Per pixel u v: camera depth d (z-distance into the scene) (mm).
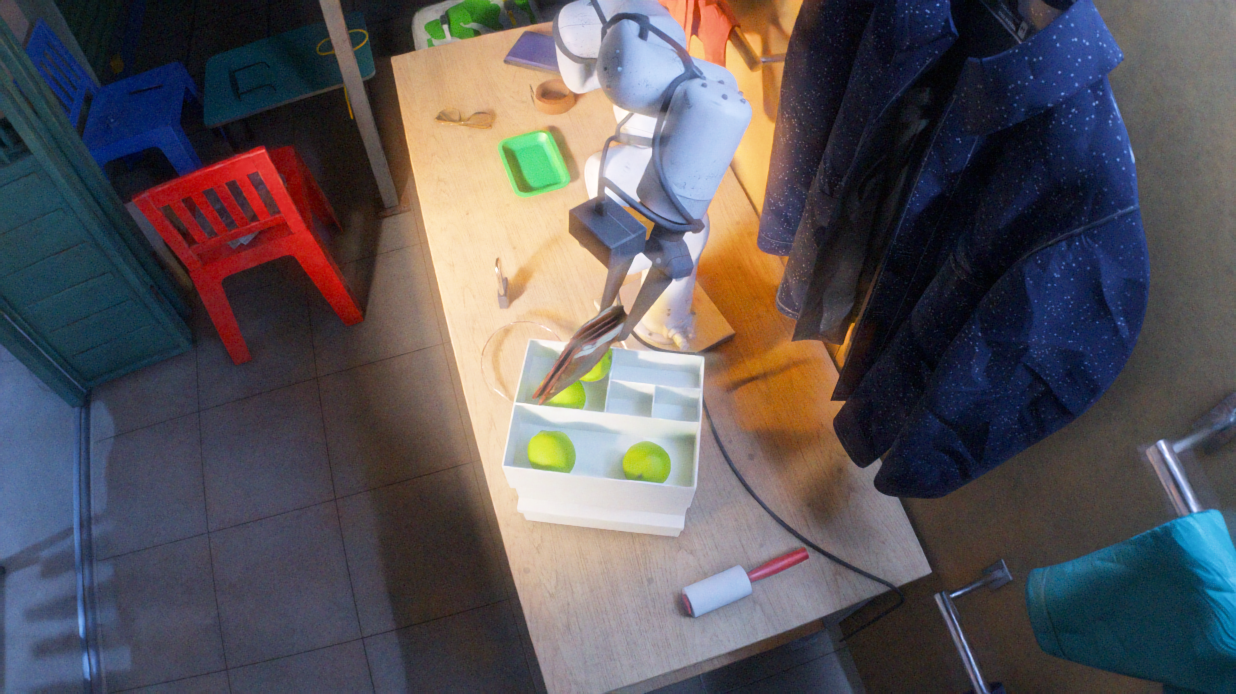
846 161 974
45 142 1481
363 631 1893
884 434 1055
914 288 923
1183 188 601
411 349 2312
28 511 1984
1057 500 909
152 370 2249
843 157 973
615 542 1290
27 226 1605
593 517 1195
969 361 784
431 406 2220
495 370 1445
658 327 1444
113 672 1774
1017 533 1013
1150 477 732
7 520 1964
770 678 1866
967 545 1157
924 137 874
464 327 1490
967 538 1153
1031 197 653
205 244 1860
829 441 1390
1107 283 631
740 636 1215
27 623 1813
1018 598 1039
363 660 1855
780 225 1225
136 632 1838
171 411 2180
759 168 1587
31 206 1572
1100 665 679
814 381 1451
